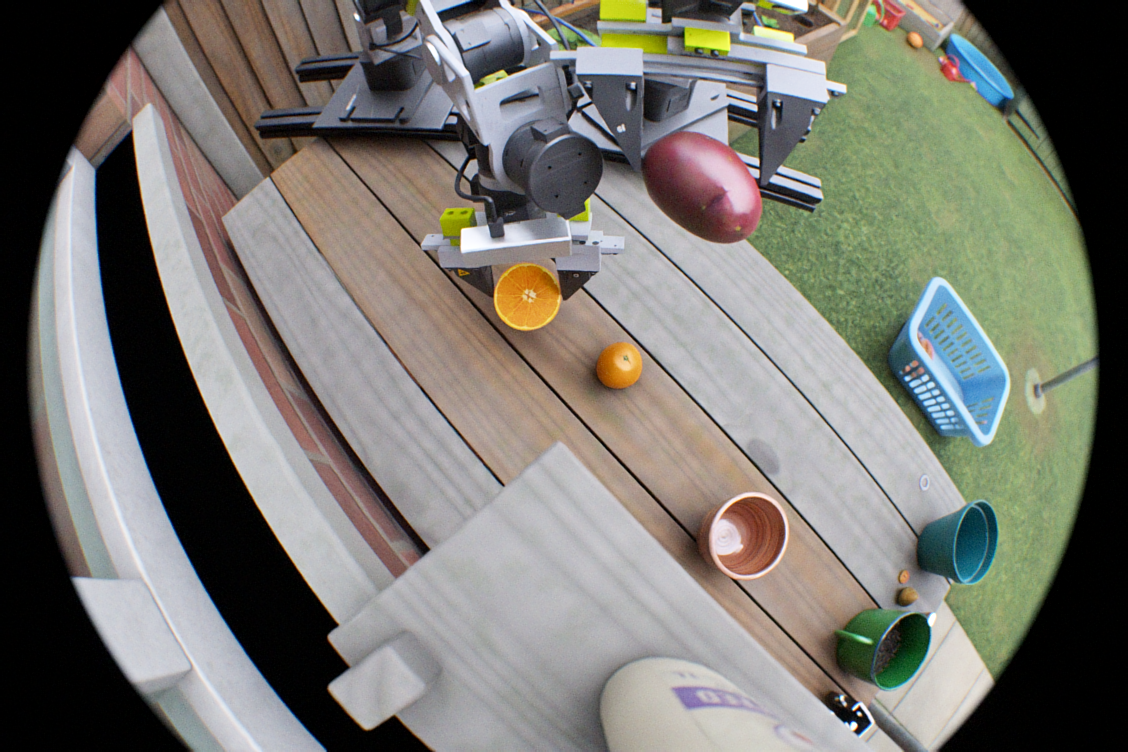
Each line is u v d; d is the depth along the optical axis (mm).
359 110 626
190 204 536
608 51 267
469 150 407
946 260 1651
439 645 184
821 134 1824
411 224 625
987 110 2177
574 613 191
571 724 173
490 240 392
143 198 331
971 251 1684
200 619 201
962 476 1356
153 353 281
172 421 266
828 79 1982
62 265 242
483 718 173
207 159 922
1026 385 1473
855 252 1625
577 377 565
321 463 440
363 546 281
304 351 567
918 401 1425
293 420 450
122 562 177
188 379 276
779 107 263
